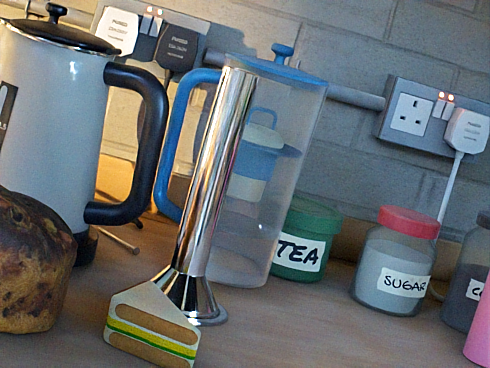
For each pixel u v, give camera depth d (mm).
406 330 1020
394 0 1251
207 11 1176
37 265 645
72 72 830
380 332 984
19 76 813
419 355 944
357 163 1267
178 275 842
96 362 661
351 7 1234
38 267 646
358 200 1275
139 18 1108
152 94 864
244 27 1194
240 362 769
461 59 1293
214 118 840
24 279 636
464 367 946
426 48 1275
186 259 843
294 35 1216
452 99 1249
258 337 847
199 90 1187
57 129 826
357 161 1267
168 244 1059
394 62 1263
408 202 1298
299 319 942
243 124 848
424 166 1298
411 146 1241
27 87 813
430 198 1307
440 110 1240
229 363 758
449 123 1245
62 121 828
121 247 981
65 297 771
